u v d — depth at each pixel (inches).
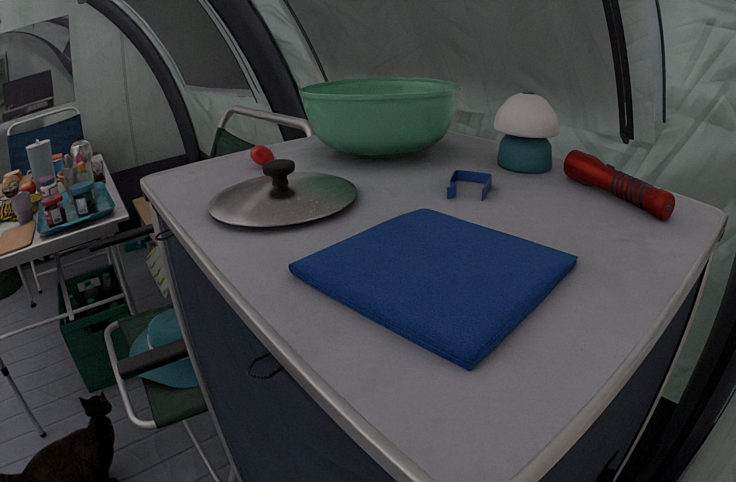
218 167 23.04
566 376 8.19
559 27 21.91
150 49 99.96
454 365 8.82
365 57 38.03
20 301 79.29
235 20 47.71
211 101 87.77
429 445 6.96
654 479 29.53
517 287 10.74
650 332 9.07
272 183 17.19
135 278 89.65
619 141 25.17
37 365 60.68
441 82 24.94
